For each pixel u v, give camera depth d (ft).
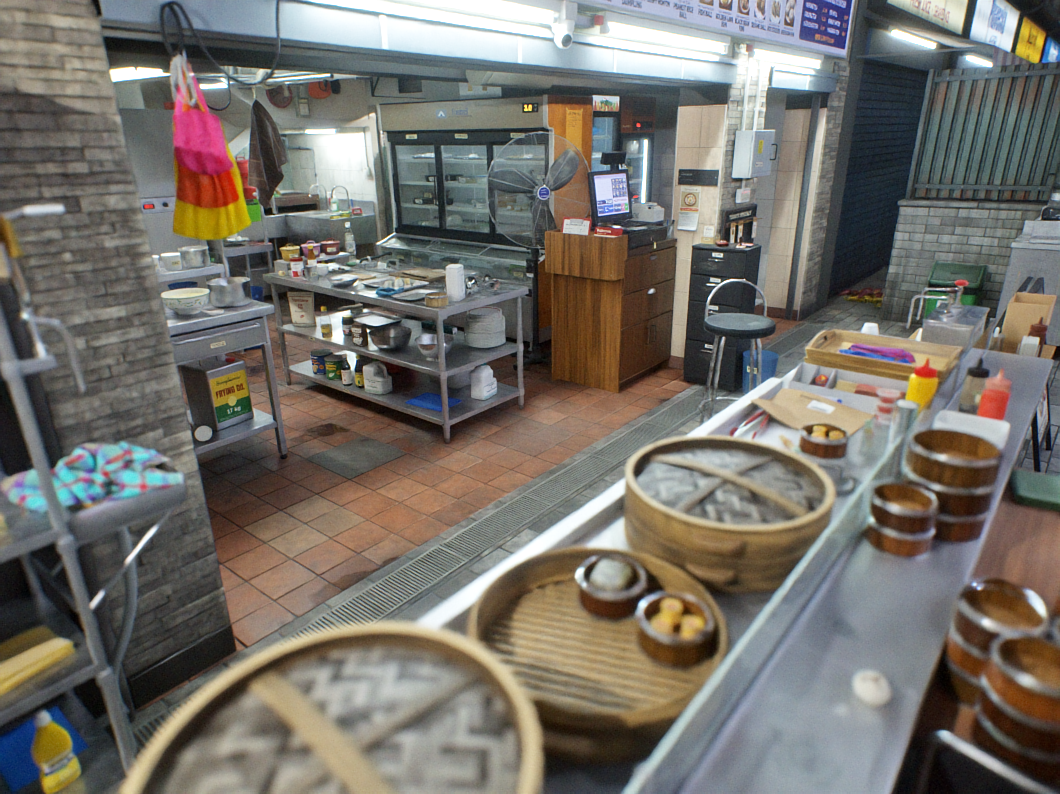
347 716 2.754
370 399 14.748
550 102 17.073
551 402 15.507
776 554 4.469
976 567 5.257
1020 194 19.008
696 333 15.982
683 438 5.703
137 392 6.668
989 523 5.354
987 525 5.319
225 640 7.998
